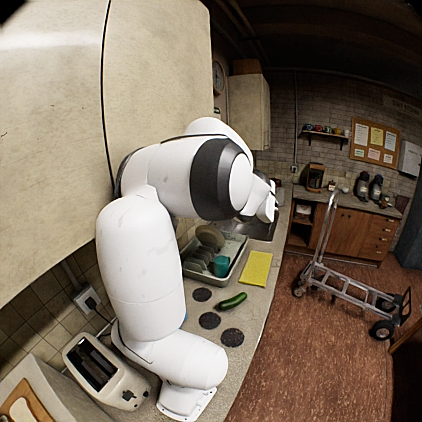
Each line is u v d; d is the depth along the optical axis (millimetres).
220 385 436
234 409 812
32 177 149
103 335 572
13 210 129
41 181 164
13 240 131
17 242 137
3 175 106
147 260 170
